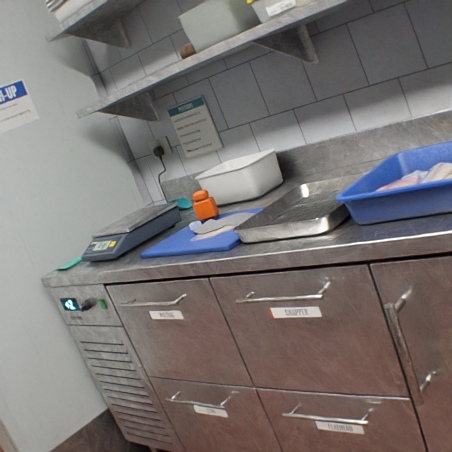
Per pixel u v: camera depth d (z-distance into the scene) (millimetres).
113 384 2206
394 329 1201
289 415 1556
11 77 2295
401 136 1829
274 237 1477
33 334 2240
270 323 1523
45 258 2315
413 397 1238
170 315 1783
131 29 2403
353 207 1316
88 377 2374
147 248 1977
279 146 2178
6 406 2124
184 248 1716
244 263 1480
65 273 2106
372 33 1771
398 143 1845
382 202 1263
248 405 1725
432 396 1282
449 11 1588
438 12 1610
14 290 2211
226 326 1639
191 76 2305
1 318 2161
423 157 1477
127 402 2196
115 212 2558
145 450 2504
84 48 2596
